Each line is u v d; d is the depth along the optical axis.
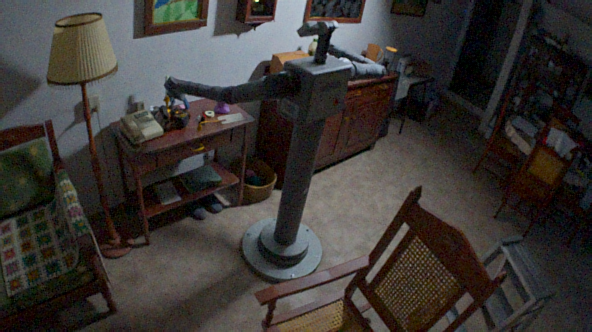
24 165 1.443
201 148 1.953
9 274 1.221
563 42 3.240
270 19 2.163
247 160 2.842
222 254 2.188
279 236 2.129
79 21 1.316
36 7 1.204
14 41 1.208
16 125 1.438
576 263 2.509
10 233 1.396
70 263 1.381
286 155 2.644
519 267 1.405
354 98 2.793
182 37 1.932
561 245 2.718
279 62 2.398
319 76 1.446
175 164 2.458
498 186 3.424
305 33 1.414
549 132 2.290
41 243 1.411
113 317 1.642
